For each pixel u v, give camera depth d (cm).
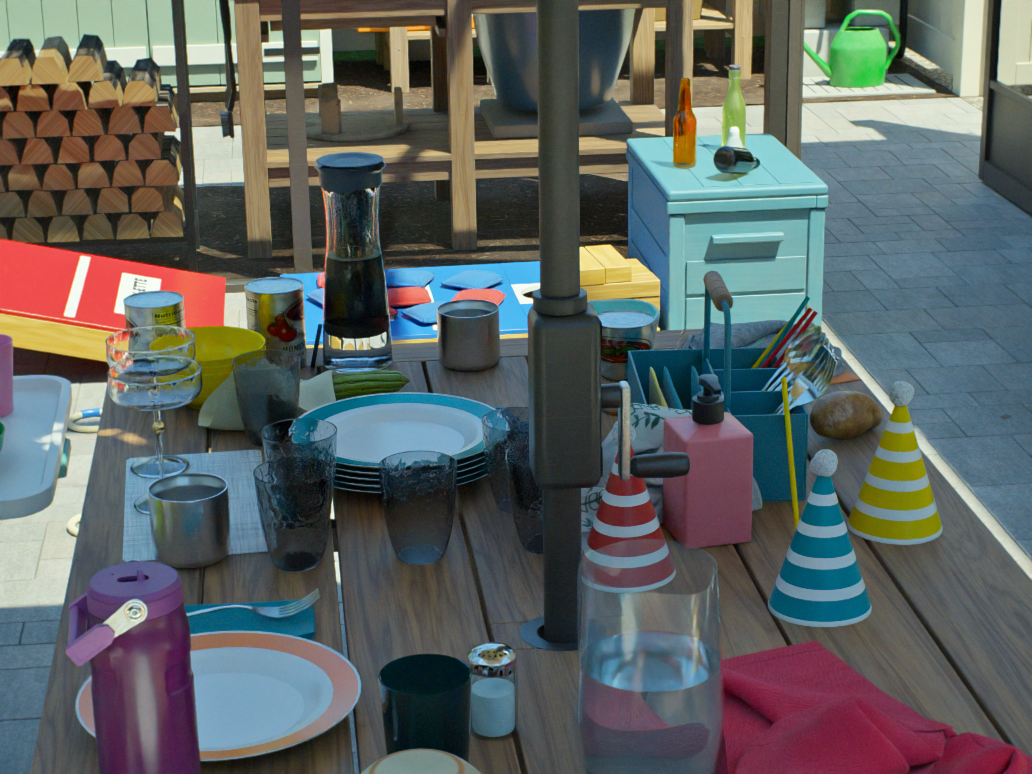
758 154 557.7
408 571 227.7
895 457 232.4
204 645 207.2
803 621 213.5
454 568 228.3
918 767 183.2
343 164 283.0
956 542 232.8
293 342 291.2
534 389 202.1
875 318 562.8
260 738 192.4
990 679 201.8
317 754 190.1
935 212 668.0
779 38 587.8
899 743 181.7
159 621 164.0
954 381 513.5
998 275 599.7
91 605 164.3
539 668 205.5
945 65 863.1
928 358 530.6
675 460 207.5
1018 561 411.7
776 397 249.5
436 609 218.5
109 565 230.5
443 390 283.9
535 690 201.2
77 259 564.6
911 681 201.7
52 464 251.9
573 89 194.2
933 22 879.4
